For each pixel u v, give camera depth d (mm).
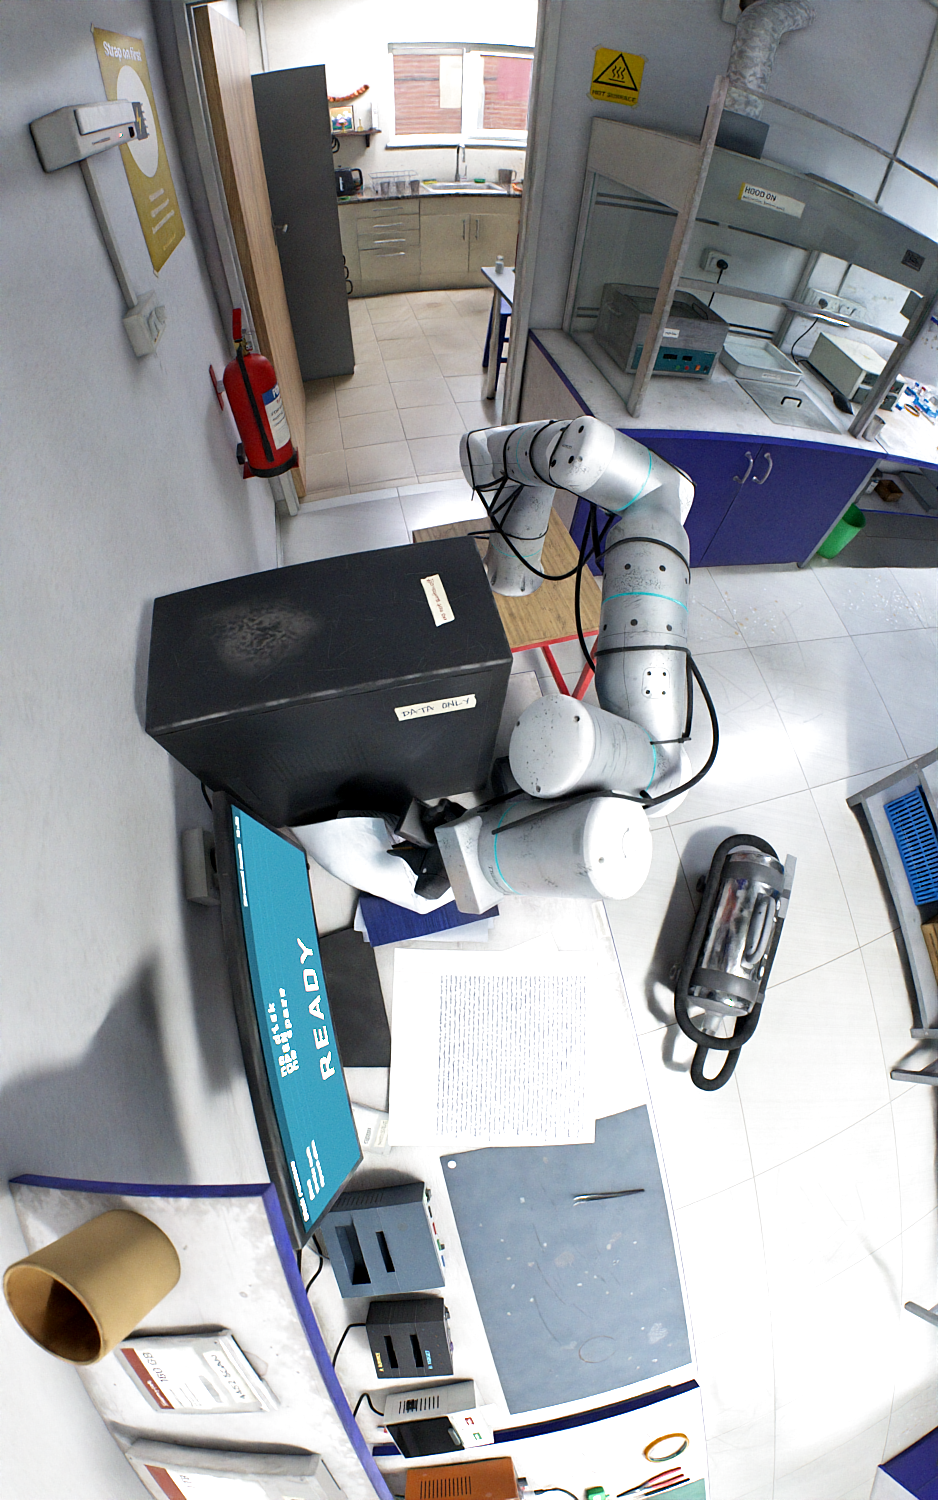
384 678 524
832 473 1519
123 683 617
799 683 1886
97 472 563
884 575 2149
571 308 1414
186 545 918
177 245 811
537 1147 700
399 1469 433
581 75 644
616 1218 652
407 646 537
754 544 1885
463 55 1558
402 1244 575
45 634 447
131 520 672
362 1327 574
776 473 1517
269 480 1949
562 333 1514
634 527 574
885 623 2031
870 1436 640
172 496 853
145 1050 481
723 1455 762
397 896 761
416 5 1077
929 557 2244
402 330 2824
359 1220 588
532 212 1094
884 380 1162
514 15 1179
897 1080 1303
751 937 1292
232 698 515
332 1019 670
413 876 815
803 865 1627
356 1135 611
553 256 1258
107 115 279
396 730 624
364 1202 619
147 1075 467
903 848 1514
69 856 442
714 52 491
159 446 789
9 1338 143
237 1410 171
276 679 523
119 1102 402
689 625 1964
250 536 1510
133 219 559
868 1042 1395
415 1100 726
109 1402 161
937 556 2257
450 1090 733
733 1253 1157
